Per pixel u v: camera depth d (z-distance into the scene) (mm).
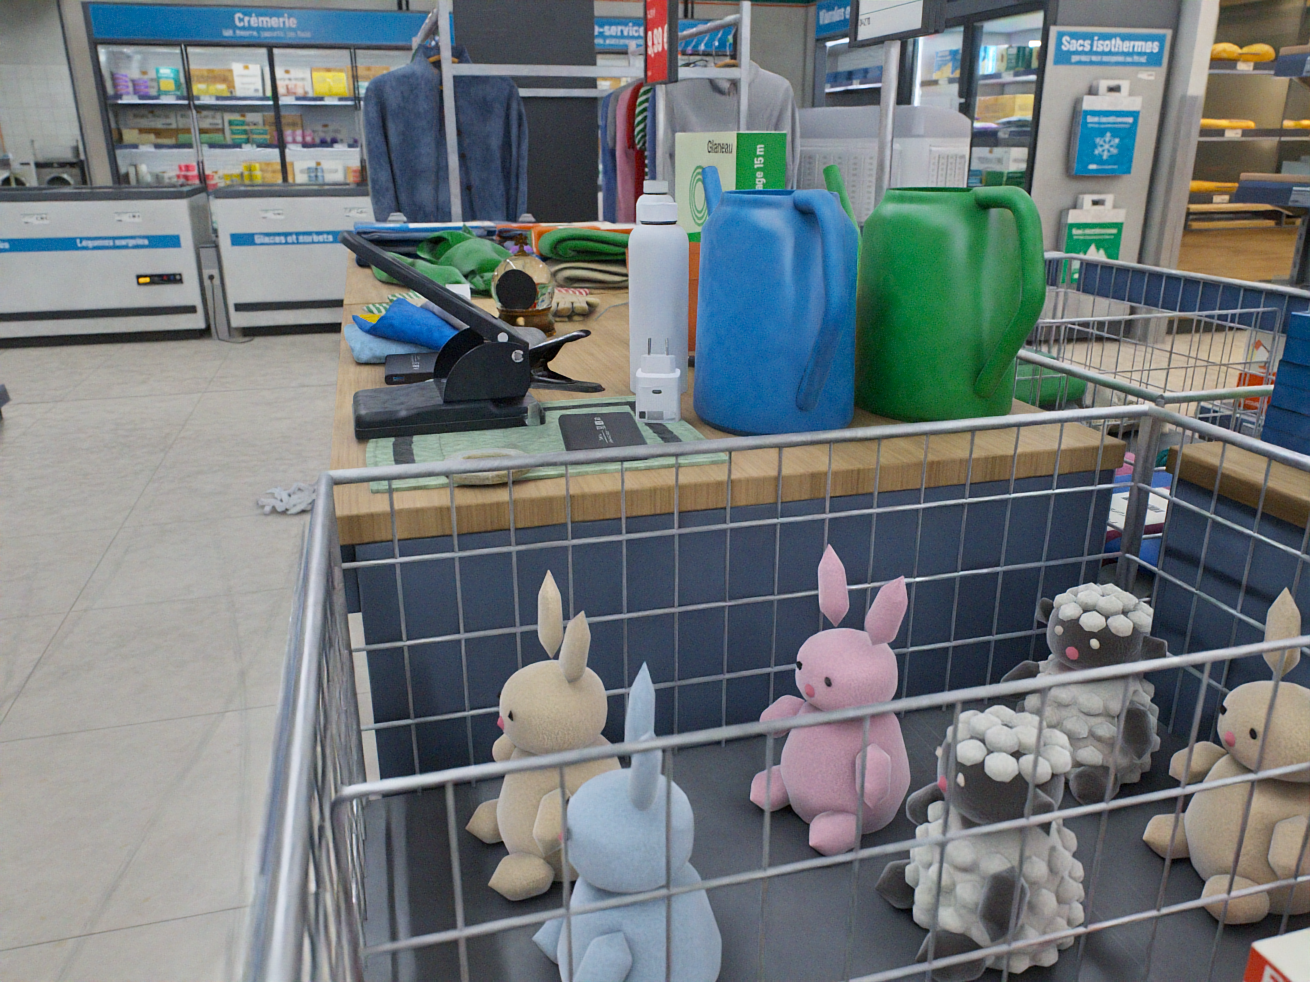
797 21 9502
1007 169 6270
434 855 821
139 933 1475
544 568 890
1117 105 5216
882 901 770
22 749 1923
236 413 4304
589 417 1040
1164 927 743
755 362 1001
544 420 1067
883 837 840
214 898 1542
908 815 766
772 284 973
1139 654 856
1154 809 874
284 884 347
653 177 3466
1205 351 5489
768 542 942
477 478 877
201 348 5666
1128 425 1967
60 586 2630
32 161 15107
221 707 2064
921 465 957
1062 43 5100
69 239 5537
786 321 980
